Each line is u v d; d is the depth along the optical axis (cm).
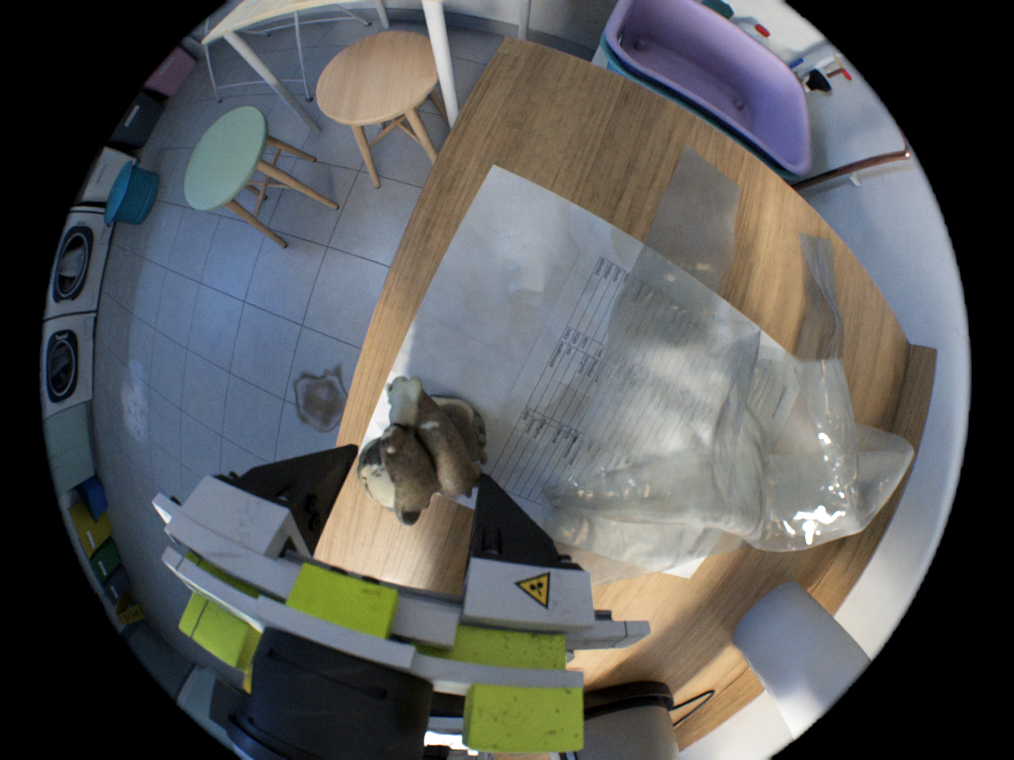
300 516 10.4
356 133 68.5
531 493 21.3
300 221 99.8
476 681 6.5
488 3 72.9
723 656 26.6
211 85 81.5
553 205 18.6
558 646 8.3
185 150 88.1
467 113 17.4
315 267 102.8
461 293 19.2
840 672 8.4
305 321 105.4
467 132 17.7
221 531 7.9
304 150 95.2
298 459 13.0
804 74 35.9
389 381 19.9
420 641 7.3
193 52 59.0
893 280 26.0
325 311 105.3
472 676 6.6
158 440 109.2
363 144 73.9
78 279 64.6
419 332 19.5
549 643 8.4
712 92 51.5
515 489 21.3
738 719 22.2
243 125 53.2
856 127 26.9
